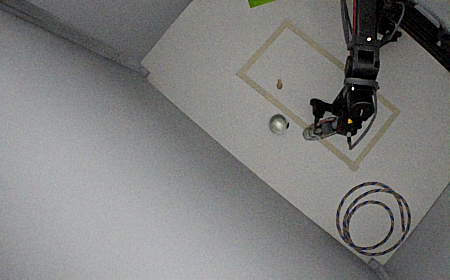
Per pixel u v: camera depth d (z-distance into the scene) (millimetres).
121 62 907
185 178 491
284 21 1065
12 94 268
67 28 611
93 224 219
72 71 486
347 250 1005
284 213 823
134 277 204
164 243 279
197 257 302
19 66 330
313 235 835
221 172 713
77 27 673
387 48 1063
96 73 603
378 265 1020
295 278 446
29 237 157
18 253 143
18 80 301
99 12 707
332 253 795
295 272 470
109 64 782
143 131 532
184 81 1060
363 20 683
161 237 284
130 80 824
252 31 1064
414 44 1064
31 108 279
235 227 464
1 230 145
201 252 318
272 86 1060
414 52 1063
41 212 182
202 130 1029
